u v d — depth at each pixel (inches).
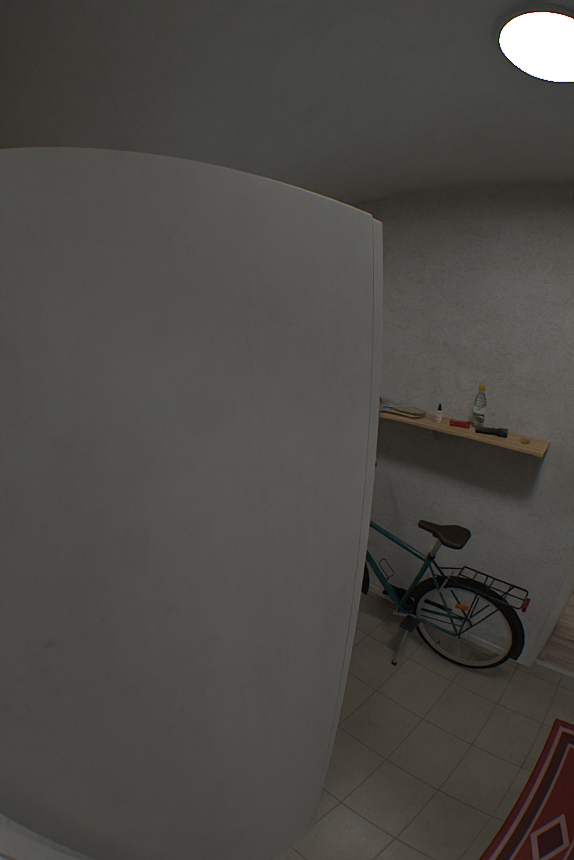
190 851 13.66
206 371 8.71
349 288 11.54
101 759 8.19
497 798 34.39
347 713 61.46
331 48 22.28
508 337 60.75
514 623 56.44
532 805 29.60
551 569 60.39
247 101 33.61
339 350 11.84
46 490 6.54
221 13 16.10
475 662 66.38
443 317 70.29
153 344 7.61
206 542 9.81
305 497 12.28
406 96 30.26
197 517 9.44
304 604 13.80
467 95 26.86
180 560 9.32
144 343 7.46
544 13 8.06
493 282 60.06
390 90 29.48
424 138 40.97
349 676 71.55
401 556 91.26
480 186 55.13
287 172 59.68
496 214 54.96
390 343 81.70
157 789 10.29
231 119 38.23
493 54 17.55
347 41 20.81
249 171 58.64
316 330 10.93
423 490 82.93
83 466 7.06
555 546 59.47
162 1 12.90
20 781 5.78
